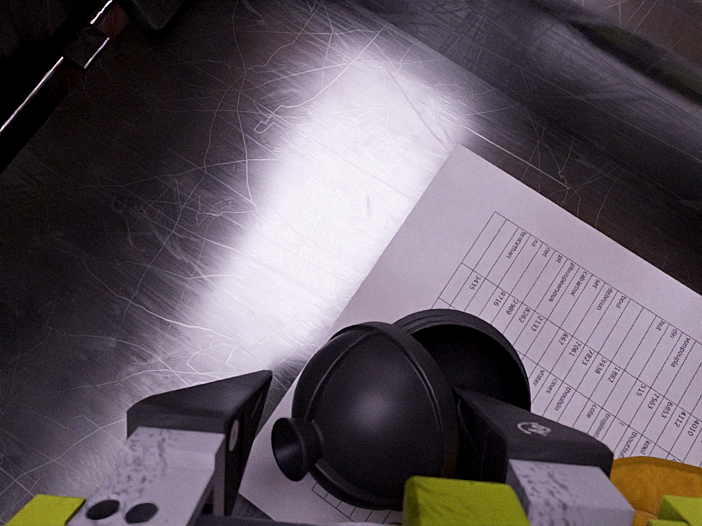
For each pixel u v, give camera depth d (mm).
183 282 219
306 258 220
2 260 222
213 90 233
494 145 226
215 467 101
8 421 210
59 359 214
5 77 224
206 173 227
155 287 218
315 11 239
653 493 195
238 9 240
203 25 239
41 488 205
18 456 208
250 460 205
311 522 201
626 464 200
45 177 228
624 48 167
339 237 221
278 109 231
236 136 229
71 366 213
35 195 227
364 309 214
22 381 213
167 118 232
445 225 220
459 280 216
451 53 228
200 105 232
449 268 217
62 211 225
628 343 210
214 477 100
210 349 213
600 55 174
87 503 87
